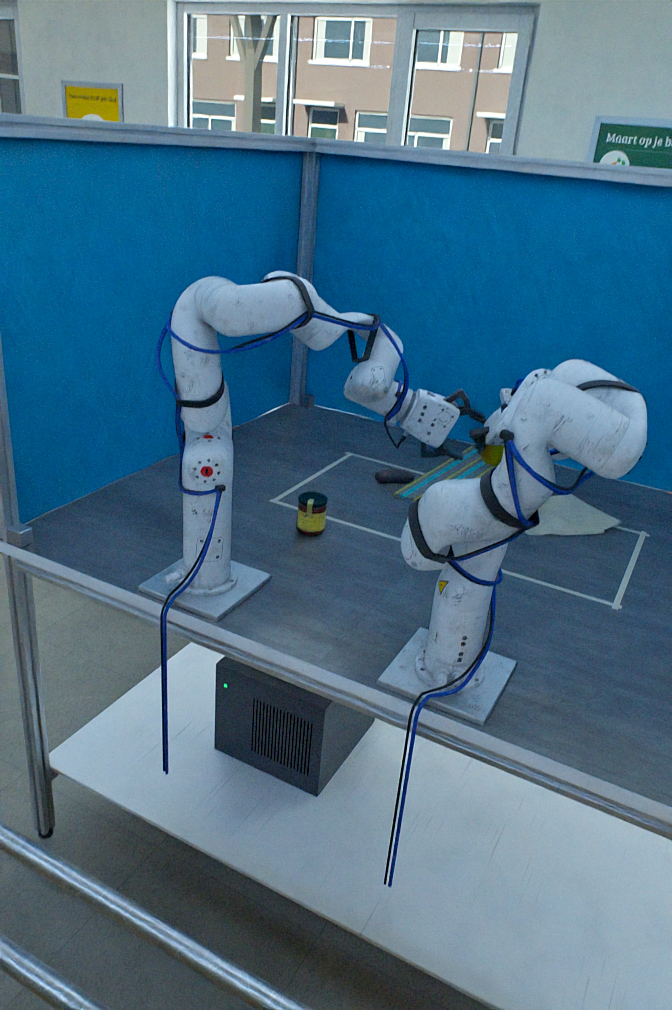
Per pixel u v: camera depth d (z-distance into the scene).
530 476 1.057
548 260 2.227
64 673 2.743
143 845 2.120
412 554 1.243
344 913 1.723
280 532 1.866
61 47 4.531
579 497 2.202
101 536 1.779
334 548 1.816
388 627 1.539
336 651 1.454
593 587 1.747
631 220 2.094
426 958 1.644
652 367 2.197
